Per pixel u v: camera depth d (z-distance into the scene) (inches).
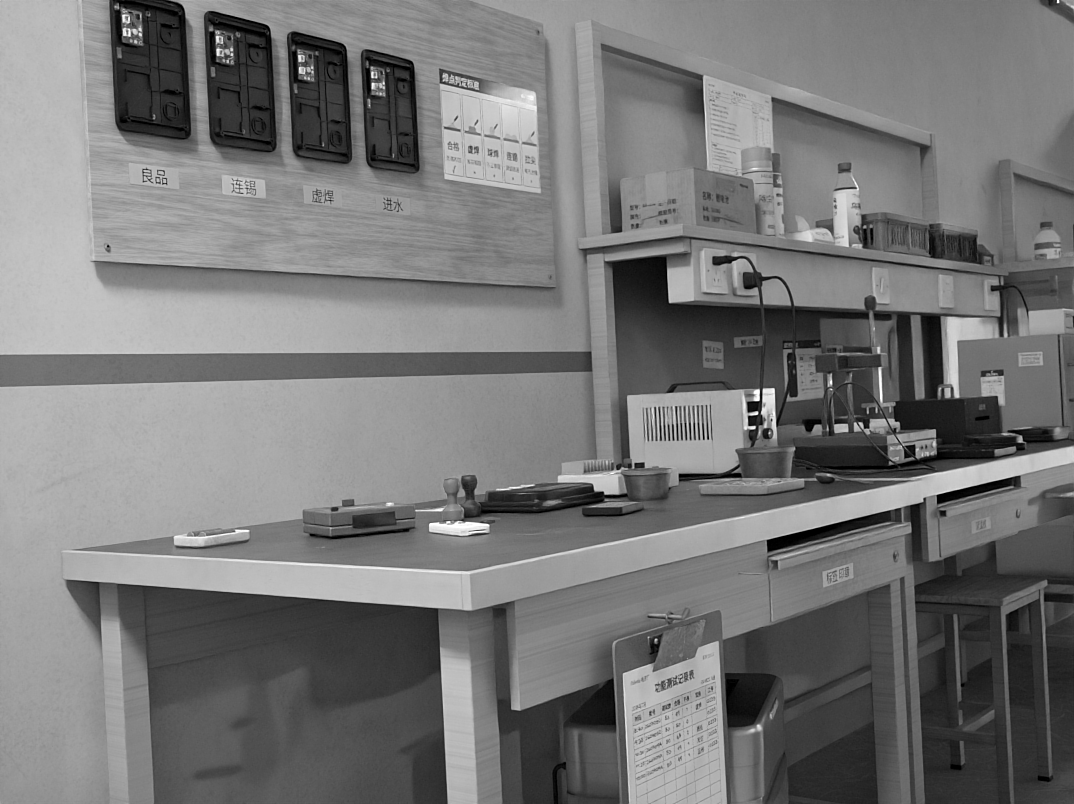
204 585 59.54
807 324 131.41
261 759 76.14
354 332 83.29
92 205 68.09
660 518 67.77
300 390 79.56
